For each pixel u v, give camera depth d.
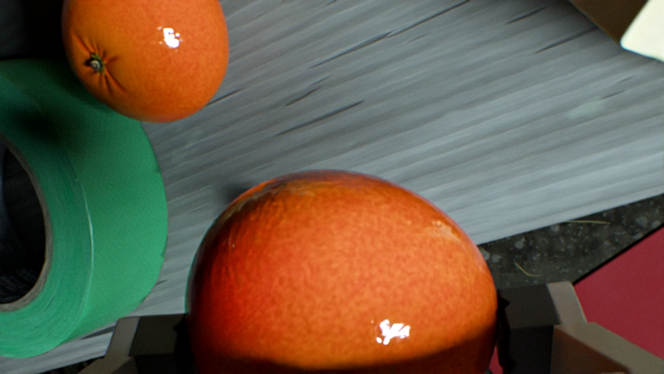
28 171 0.346
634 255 1.063
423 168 0.318
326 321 0.153
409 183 0.322
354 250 0.153
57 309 0.364
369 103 0.319
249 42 0.335
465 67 0.297
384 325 0.154
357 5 0.309
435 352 0.158
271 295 0.155
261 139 0.346
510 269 1.159
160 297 0.401
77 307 0.358
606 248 1.089
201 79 0.311
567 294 0.171
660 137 0.275
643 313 1.082
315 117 0.331
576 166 0.290
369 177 0.168
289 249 0.154
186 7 0.297
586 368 0.160
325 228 0.155
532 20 0.282
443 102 0.305
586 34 0.276
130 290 0.381
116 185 0.351
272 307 0.155
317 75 0.325
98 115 0.354
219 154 0.358
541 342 0.167
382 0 0.304
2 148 0.413
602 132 0.283
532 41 0.284
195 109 0.324
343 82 0.321
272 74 0.334
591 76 0.279
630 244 1.073
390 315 0.154
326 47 0.320
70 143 0.335
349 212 0.156
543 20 0.280
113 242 0.353
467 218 0.317
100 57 0.305
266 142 0.346
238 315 0.158
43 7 0.377
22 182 0.419
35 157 0.341
